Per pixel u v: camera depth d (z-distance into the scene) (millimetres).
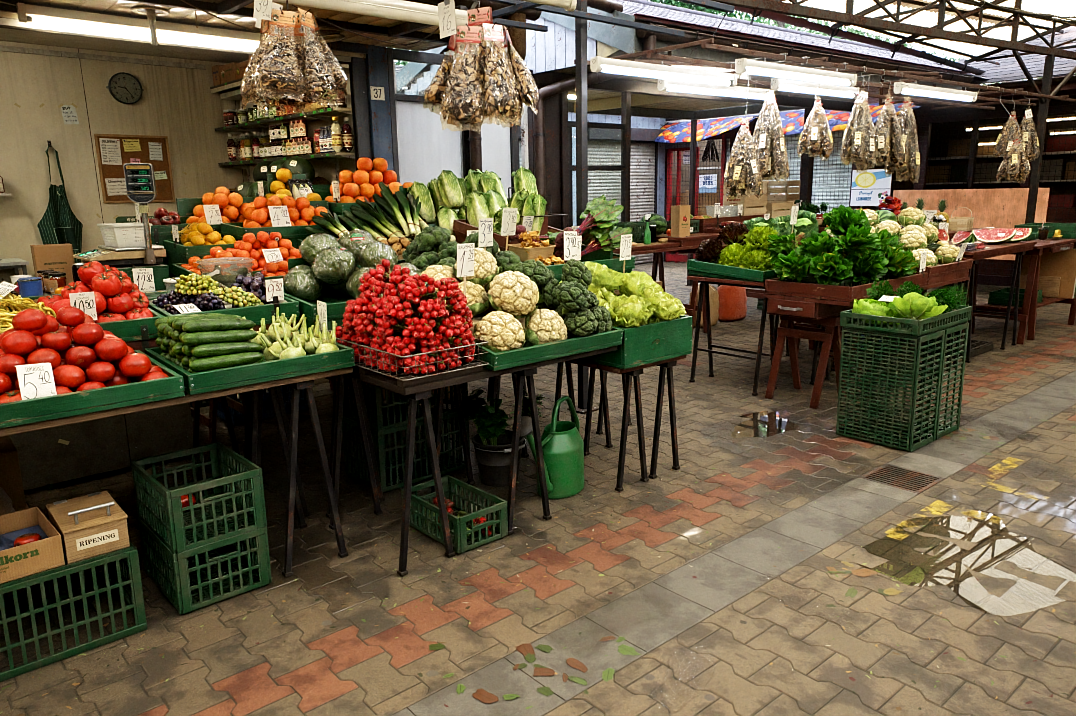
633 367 3412
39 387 2218
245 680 2233
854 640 2368
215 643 2417
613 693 2138
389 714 2073
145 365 2408
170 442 4007
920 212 5479
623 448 3505
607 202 4197
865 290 4560
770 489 3530
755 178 4772
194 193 7067
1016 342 6570
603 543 3024
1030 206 7874
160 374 2423
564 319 3161
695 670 2233
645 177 13358
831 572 2773
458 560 2910
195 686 2212
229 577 2656
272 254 4031
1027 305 6447
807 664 2255
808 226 5767
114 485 3741
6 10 3997
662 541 3034
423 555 2956
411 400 2722
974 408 4723
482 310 3089
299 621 2526
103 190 6585
